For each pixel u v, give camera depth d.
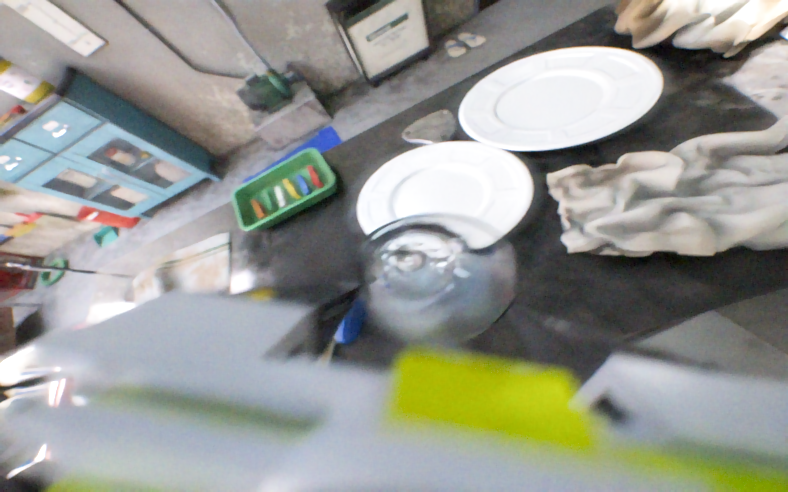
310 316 0.068
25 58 1.241
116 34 1.263
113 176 1.611
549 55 0.392
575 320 0.266
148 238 1.982
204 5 1.266
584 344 0.073
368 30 1.425
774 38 0.308
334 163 0.492
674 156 0.255
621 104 0.326
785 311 0.707
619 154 0.317
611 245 0.270
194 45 1.393
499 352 0.278
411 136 0.441
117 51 1.320
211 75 1.545
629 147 0.316
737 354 0.250
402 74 1.708
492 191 0.340
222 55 1.473
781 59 0.297
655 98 0.309
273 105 1.641
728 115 0.292
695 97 0.313
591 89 0.356
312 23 1.467
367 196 0.405
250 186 0.510
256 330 0.056
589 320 0.262
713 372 0.063
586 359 0.068
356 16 1.348
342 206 0.441
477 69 1.487
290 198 0.489
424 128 0.438
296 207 0.448
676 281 0.251
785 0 0.285
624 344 0.079
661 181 0.254
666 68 0.340
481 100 0.408
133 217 2.097
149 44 1.334
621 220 0.255
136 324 0.053
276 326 0.058
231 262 0.480
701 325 0.267
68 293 2.067
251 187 0.513
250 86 1.506
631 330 0.248
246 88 1.522
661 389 0.052
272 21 1.403
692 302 0.241
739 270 0.239
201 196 1.961
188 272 0.506
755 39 0.315
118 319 0.054
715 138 0.250
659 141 0.307
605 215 0.269
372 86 1.770
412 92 1.602
